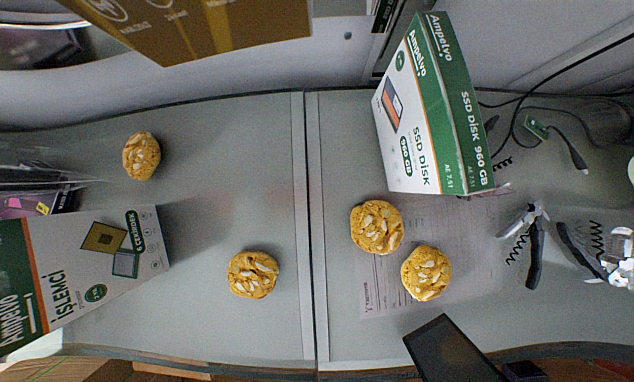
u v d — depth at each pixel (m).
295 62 0.180
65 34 0.094
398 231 0.163
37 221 0.088
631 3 0.108
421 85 0.088
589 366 1.068
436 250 0.164
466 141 0.073
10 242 0.079
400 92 0.112
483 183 0.073
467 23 0.124
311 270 0.186
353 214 0.167
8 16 0.089
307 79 0.213
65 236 0.098
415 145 0.108
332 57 0.175
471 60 0.171
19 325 0.077
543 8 0.104
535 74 0.171
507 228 0.159
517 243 0.163
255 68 0.185
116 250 0.129
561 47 0.137
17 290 0.078
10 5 0.094
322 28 0.138
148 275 0.151
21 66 0.115
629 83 0.168
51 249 0.091
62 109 0.200
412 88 0.097
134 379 0.854
